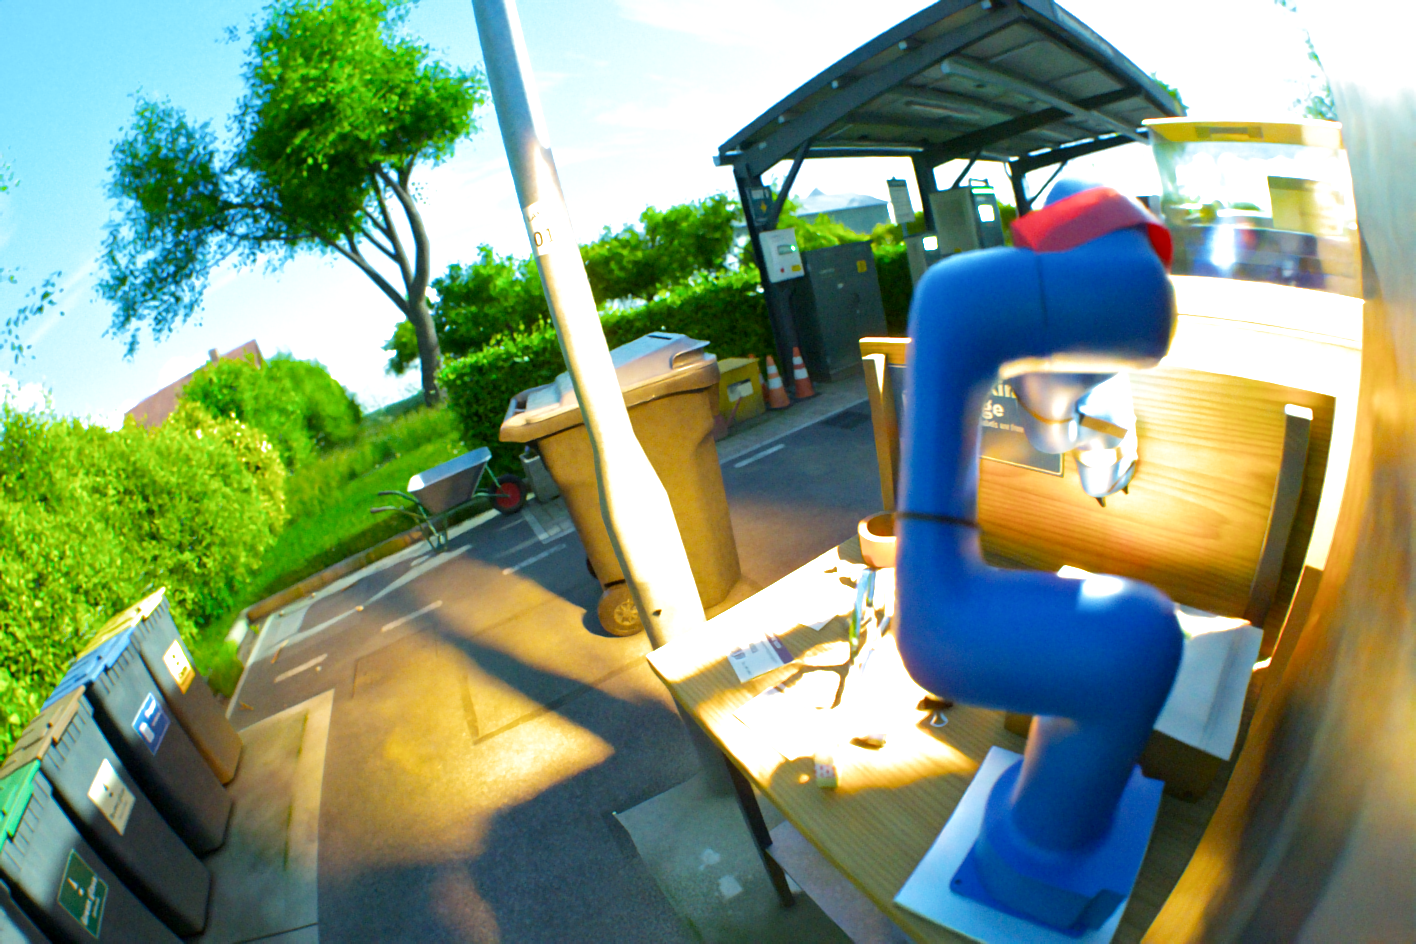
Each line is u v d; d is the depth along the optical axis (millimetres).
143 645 1381
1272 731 286
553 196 877
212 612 3326
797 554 2618
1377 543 133
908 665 273
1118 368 246
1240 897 127
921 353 284
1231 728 261
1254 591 353
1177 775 298
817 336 5386
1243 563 381
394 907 1143
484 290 13142
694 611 1214
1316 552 452
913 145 5163
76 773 641
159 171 4913
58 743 604
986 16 2062
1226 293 485
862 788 460
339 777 1729
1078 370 265
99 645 1198
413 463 7107
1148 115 4320
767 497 3315
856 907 752
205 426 5202
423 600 3157
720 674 674
